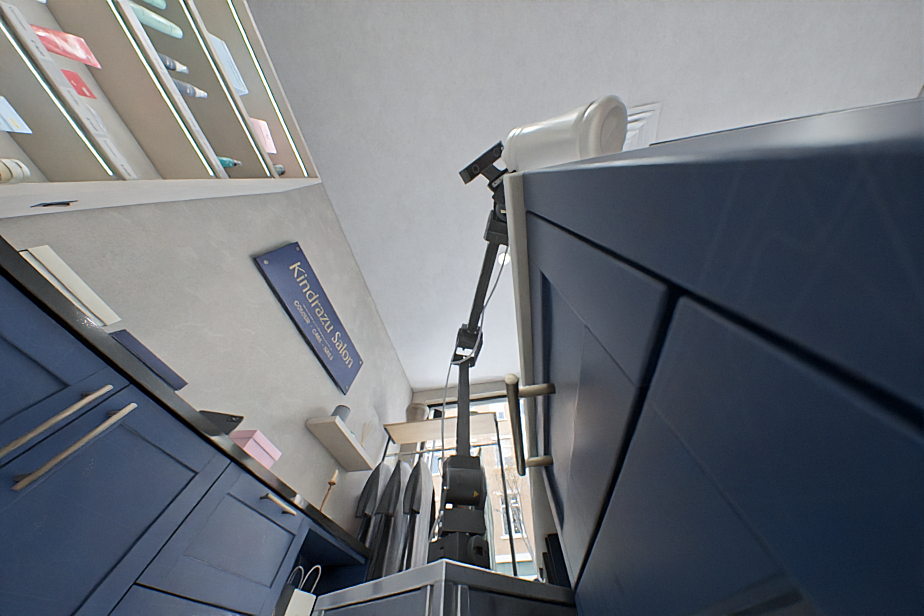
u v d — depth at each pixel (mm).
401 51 1453
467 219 1974
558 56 1468
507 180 196
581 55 1465
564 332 167
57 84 483
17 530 347
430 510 1736
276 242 1316
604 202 80
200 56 861
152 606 469
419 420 2083
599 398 111
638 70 1500
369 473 1819
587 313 109
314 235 1646
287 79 1512
